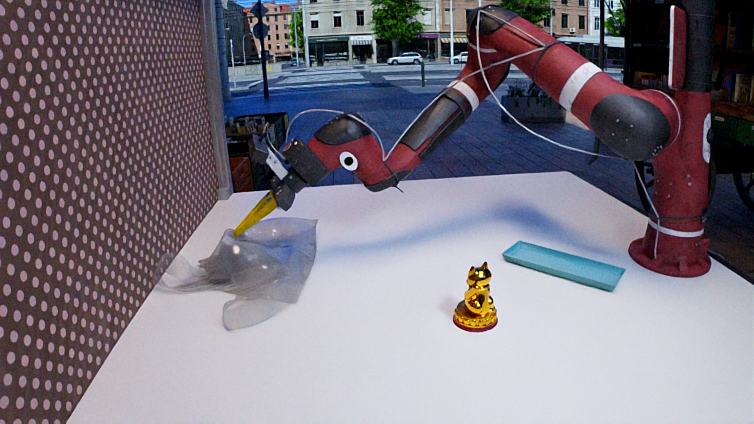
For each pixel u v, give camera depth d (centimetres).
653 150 72.8
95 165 68.4
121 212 77.6
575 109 79.9
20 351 44.2
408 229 116.6
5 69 44.1
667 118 73.2
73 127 61.2
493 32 88.9
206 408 56.5
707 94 76.3
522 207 129.1
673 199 84.2
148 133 91.9
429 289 87.0
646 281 83.9
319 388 61.1
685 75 77.6
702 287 79.0
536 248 99.1
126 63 80.2
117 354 66.9
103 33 69.7
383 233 114.7
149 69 92.1
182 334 73.5
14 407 41.5
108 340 67.4
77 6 59.9
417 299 83.7
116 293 72.7
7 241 44.4
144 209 88.3
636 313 73.6
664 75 295.2
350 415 55.9
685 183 82.3
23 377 43.9
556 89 81.4
